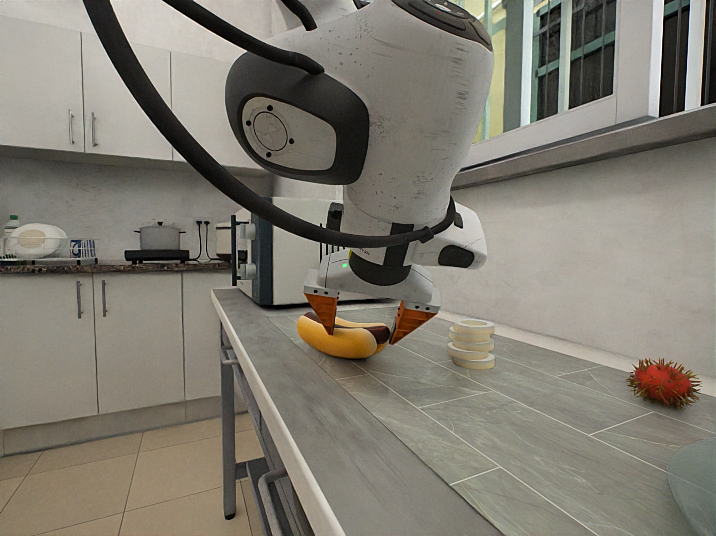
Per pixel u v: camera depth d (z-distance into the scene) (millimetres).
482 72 204
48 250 1646
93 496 1325
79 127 1770
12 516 1221
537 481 220
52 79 1715
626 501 203
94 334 1630
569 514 193
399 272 327
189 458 1570
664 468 233
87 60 1768
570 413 311
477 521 189
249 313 775
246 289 971
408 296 360
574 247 551
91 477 1434
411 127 216
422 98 204
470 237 302
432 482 221
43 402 1563
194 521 1209
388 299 991
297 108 218
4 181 1888
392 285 352
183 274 1773
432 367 429
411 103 207
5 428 1512
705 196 409
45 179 1961
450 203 302
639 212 470
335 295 381
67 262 1809
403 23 188
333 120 215
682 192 428
